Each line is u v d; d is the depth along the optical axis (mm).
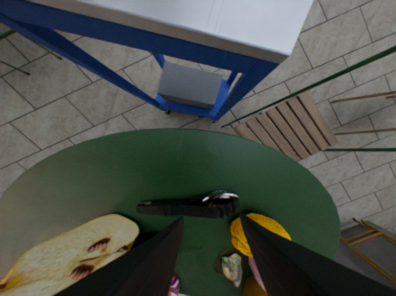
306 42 736
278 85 780
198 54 134
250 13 101
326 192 136
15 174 816
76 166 116
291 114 360
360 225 1040
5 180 822
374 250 871
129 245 110
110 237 105
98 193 123
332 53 757
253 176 127
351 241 918
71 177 118
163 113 780
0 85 702
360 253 842
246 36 104
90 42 681
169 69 445
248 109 803
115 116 772
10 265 136
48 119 755
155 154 117
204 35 105
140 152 116
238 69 149
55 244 86
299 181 131
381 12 722
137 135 113
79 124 770
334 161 916
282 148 382
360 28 734
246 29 103
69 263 82
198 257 147
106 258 93
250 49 112
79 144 112
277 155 124
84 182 120
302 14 103
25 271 71
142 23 105
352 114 847
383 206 1032
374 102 836
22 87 711
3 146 775
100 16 106
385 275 707
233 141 118
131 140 113
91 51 690
